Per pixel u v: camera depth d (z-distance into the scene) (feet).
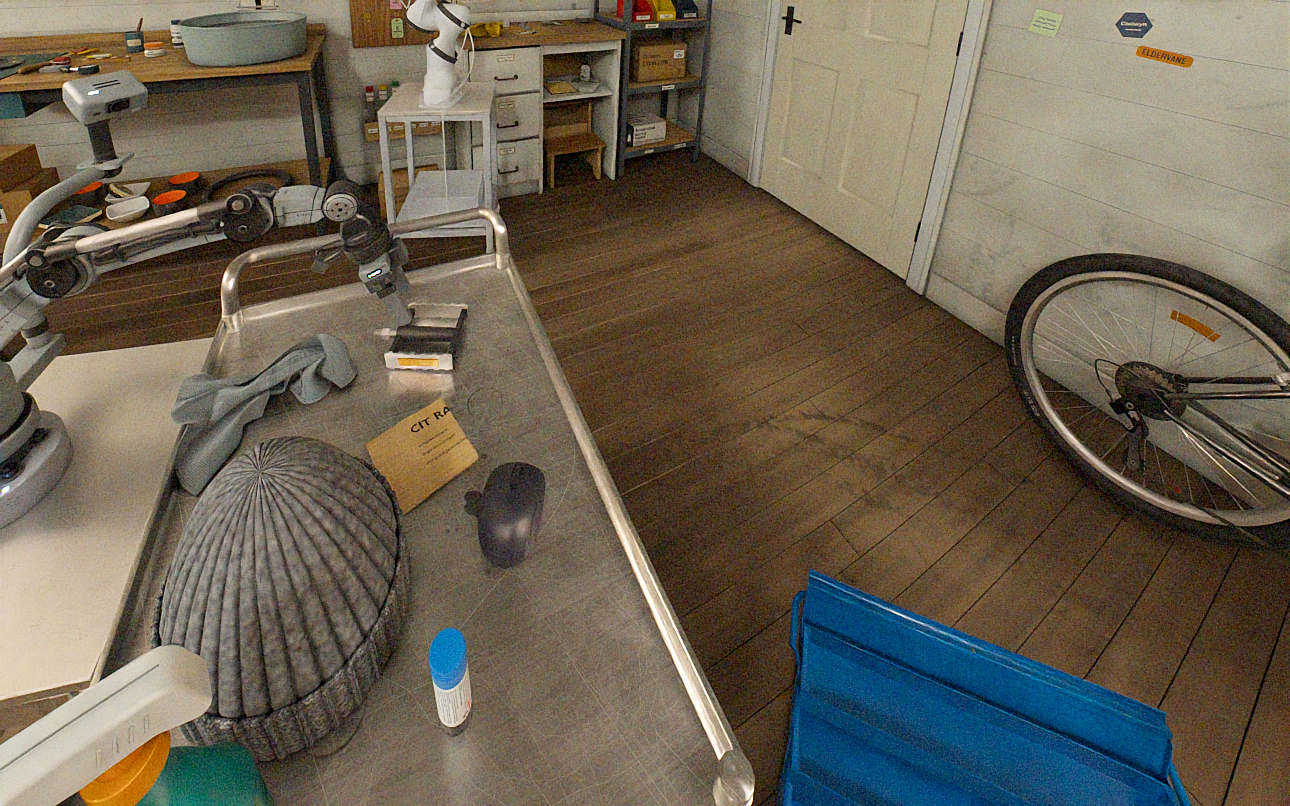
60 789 0.547
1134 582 2.932
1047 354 4.713
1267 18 3.283
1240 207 3.456
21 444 1.644
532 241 7.051
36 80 4.849
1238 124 3.458
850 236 7.031
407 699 1.052
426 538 1.410
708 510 3.580
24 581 1.411
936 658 2.238
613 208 8.008
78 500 1.679
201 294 5.657
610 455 4.010
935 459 3.927
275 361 1.888
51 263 1.459
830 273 6.437
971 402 4.462
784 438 4.164
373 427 1.762
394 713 1.025
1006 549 3.218
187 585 0.968
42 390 2.114
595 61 9.307
